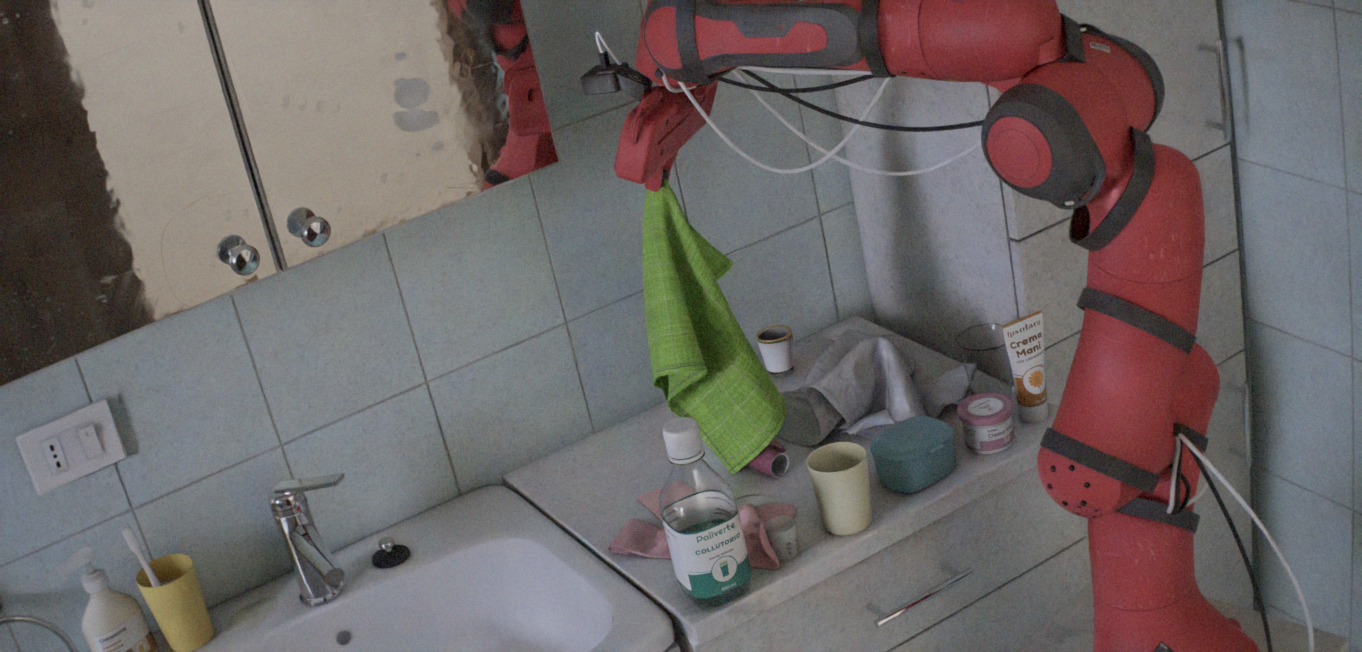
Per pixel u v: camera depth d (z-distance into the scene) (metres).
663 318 1.965
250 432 2.023
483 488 2.194
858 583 1.954
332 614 2.008
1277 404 2.383
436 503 2.182
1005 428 2.013
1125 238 1.510
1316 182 2.150
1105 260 1.537
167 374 1.948
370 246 2.037
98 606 1.901
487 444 2.197
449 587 2.075
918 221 2.265
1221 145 2.239
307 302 2.015
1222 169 2.253
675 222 1.967
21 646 1.937
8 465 1.873
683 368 1.954
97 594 1.900
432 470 2.166
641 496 2.093
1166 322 1.538
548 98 2.103
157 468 1.972
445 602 2.077
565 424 2.249
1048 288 2.139
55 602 1.947
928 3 1.555
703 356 2.048
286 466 2.060
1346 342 2.210
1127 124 1.512
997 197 2.089
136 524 1.977
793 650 1.932
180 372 1.956
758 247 2.327
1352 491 2.305
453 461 2.178
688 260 1.979
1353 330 2.190
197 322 1.950
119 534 1.969
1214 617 1.730
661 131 1.854
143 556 1.895
